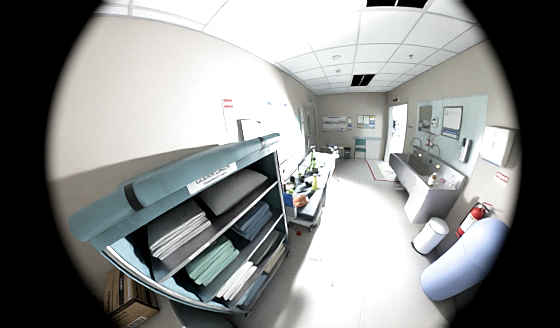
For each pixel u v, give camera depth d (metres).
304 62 1.471
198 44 0.545
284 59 1.349
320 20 0.576
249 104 1.207
